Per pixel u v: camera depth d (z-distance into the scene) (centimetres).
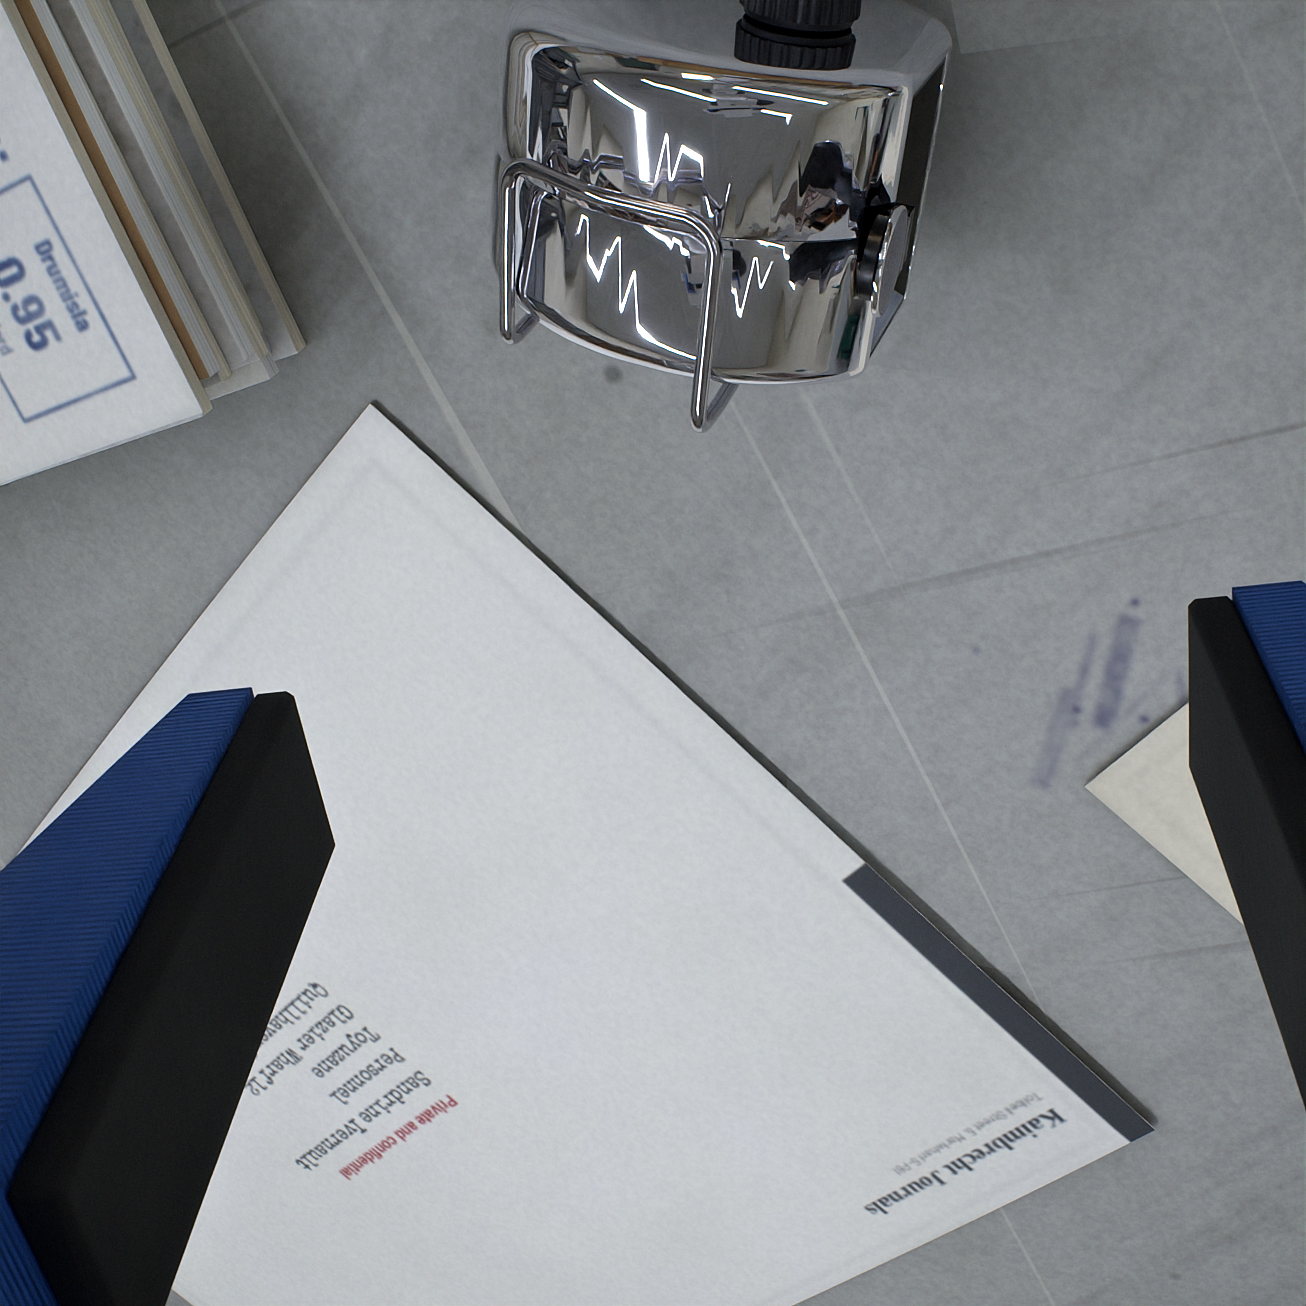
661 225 16.8
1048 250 20.5
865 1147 29.3
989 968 26.7
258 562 27.0
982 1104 27.9
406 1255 35.5
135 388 22.4
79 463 27.3
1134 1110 27.0
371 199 23.1
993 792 24.9
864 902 26.5
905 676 24.4
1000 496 22.5
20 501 28.2
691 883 27.4
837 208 16.8
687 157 16.3
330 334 24.5
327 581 26.7
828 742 25.4
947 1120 28.4
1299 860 5.9
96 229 21.3
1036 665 23.6
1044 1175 28.4
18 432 23.5
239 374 23.9
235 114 23.1
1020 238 20.6
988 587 23.2
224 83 22.9
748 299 17.1
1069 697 23.7
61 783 31.5
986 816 25.2
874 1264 31.0
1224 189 19.4
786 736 25.6
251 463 26.2
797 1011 28.1
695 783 26.4
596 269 17.3
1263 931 6.5
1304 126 18.7
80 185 21.1
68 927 6.4
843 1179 29.9
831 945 27.2
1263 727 6.6
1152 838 24.3
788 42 16.8
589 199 16.6
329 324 24.4
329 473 25.6
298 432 25.6
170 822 7.0
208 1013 6.7
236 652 28.1
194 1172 6.3
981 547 23.0
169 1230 6.1
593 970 29.2
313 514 26.1
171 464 26.7
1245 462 21.1
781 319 17.3
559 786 27.3
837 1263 31.3
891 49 17.0
